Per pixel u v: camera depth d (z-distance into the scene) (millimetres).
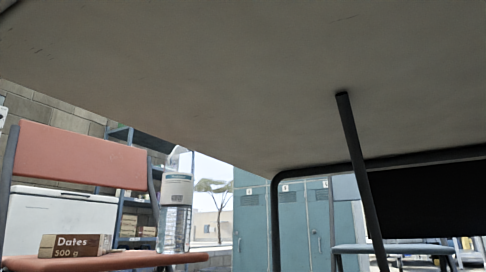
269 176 957
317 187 2396
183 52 312
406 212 838
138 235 2939
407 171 867
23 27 273
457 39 297
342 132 559
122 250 779
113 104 431
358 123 515
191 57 321
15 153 739
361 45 304
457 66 345
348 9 256
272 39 293
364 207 452
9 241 1819
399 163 708
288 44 301
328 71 352
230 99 420
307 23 272
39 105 2798
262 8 254
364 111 466
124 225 2821
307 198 2410
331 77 365
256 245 2511
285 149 664
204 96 410
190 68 342
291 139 596
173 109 450
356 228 2174
